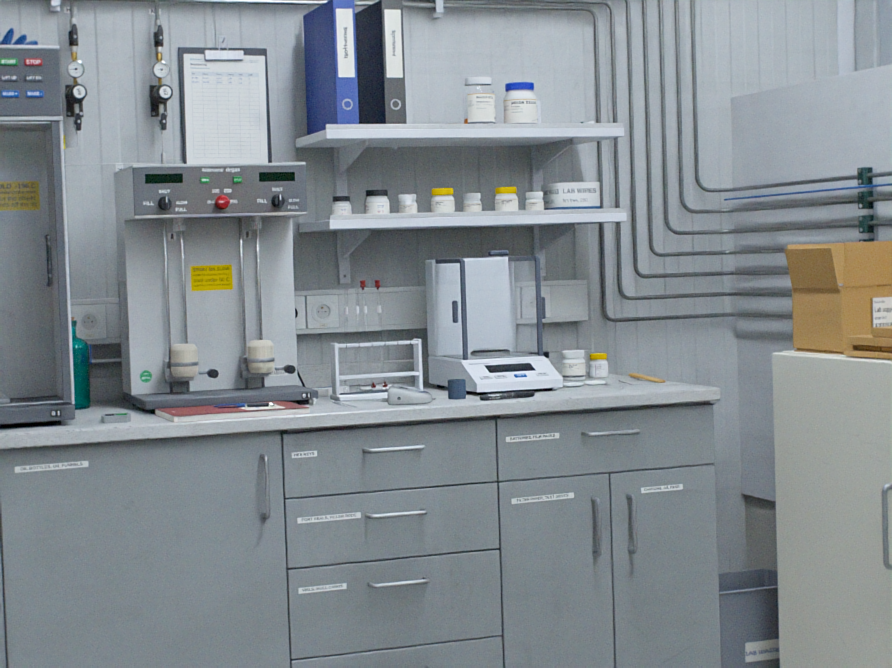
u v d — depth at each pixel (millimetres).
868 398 3572
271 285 3989
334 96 4079
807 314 3855
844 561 3689
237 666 3590
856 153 4182
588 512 3860
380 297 4373
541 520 3821
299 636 3635
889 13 4837
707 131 4742
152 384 3900
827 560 3754
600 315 4646
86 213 4161
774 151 4551
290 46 4324
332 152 4371
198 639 3560
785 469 3906
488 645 3786
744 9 4770
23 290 3750
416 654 3728
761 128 4610
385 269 4430
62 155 3504
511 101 4328
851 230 4219
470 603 3768
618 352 4669
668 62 4694
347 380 4385
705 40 4731
